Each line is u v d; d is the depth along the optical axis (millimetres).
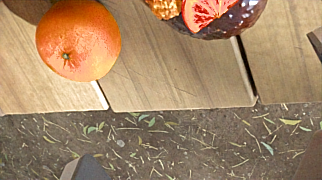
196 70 376
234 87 373
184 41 363
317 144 73
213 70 370
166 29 362
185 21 327
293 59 339
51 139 1830
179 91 396
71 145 1808
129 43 384
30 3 395
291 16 319
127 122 1617
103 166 1819
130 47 386
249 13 316
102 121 1660
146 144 1653
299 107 1326
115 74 410
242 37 343
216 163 1585
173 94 401
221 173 1606
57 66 359
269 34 334
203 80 380
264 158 1492
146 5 355
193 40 360
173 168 1681
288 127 1382
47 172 1981
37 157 1940
